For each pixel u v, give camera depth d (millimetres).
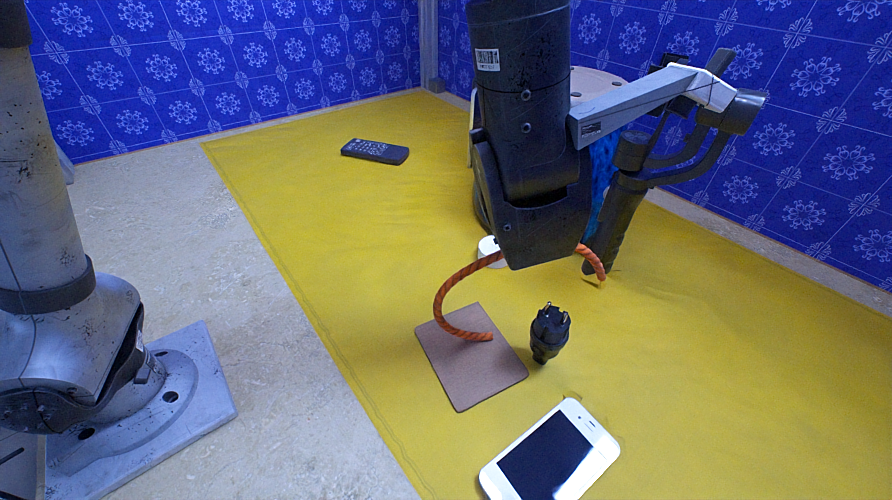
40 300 237
